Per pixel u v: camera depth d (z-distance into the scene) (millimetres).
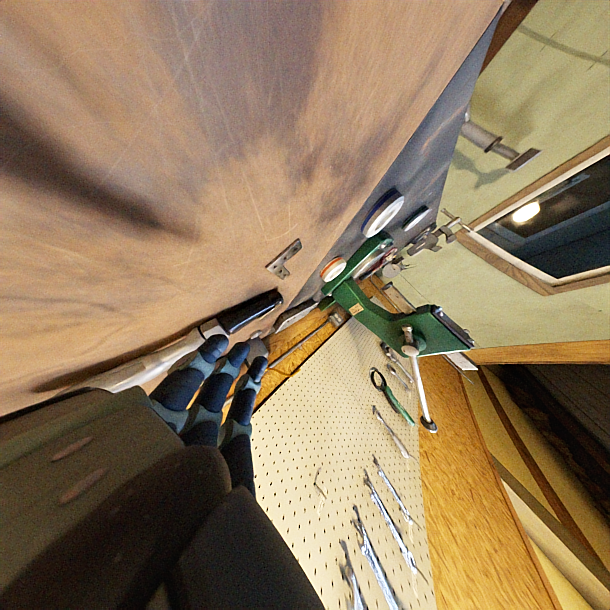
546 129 1191
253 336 431
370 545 492
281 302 250
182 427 50
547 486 1432
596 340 1350
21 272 78
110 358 157
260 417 489
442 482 764
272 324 513
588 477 1785
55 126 56
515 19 1193
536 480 1406
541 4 1160
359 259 375
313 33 71
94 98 55
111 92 56
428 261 1689
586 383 2583
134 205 74
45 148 58
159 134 63
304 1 66
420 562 543
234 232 111
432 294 1774
